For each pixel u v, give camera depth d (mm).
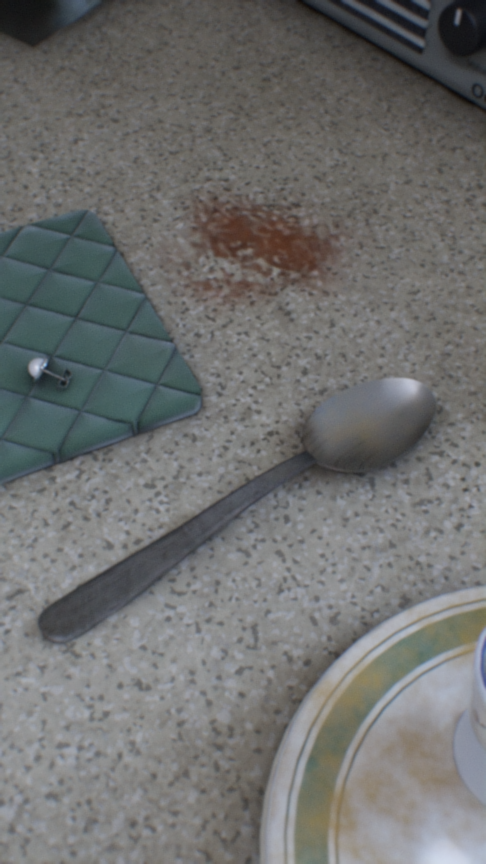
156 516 438
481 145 590
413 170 575
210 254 531
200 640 405
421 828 351
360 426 467
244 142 585
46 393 465
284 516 439
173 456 456
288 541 432
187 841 360
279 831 340
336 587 420
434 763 365
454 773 363
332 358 492
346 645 405
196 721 385
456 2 553
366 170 574
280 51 638
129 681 394
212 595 416
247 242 537
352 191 563
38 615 409
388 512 442
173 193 558
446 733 371
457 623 388
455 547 433
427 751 367
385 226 547
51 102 602
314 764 355
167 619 410
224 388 480
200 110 601
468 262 533
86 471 450
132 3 665
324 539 433
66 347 482
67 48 634
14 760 375
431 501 446
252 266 527
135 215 547
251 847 359
